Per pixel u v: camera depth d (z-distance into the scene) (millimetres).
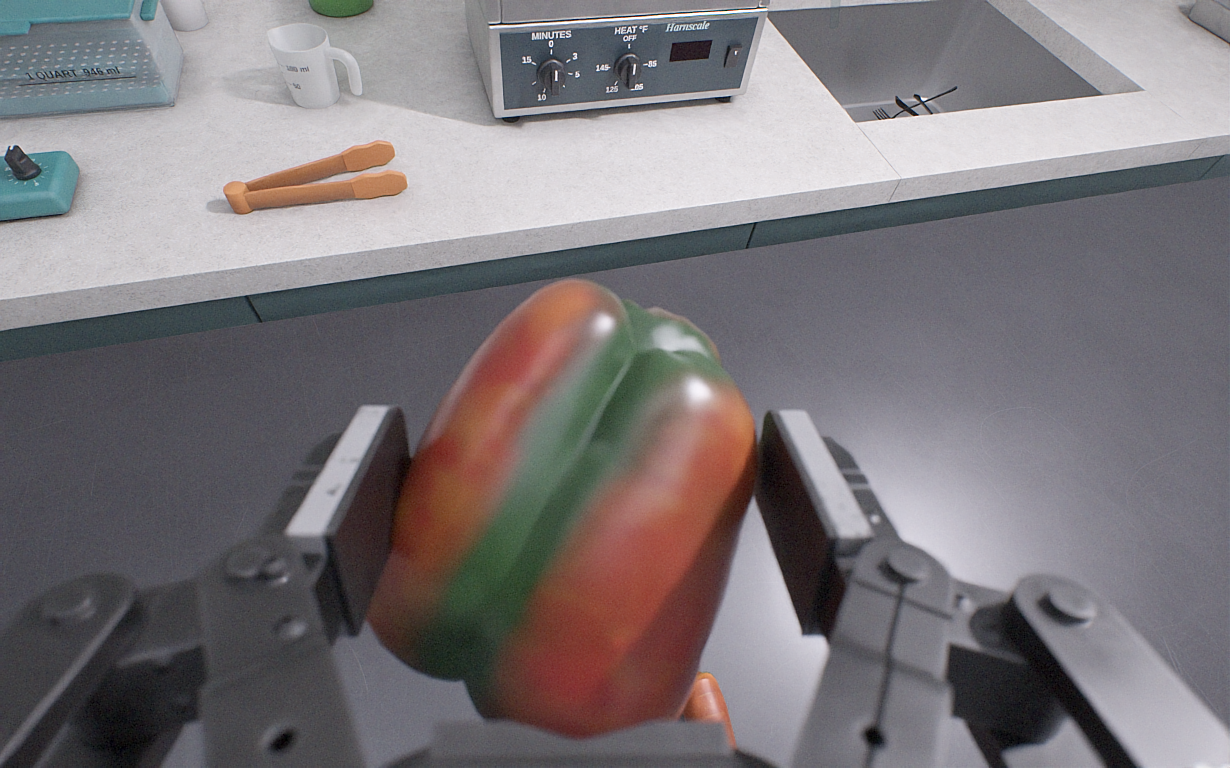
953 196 870
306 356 556
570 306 115
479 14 694
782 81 861
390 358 561
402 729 399
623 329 117
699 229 729
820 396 573
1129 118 874
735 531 118
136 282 578
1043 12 1048
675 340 133
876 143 793
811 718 61
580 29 680
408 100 770
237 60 791
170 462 490
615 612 105
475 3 709
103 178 651
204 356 548
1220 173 1015
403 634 117
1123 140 840
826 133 797
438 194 676
